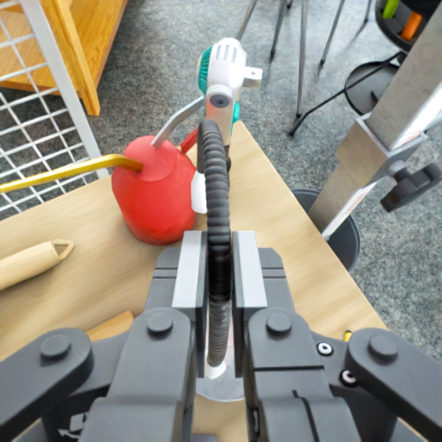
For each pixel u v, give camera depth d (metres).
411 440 0.075
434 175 0.284
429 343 1.212
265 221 0.413
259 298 0.085
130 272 0.382
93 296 0.370
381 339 0.071
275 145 1.485
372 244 1.339
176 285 0.089
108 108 1.509
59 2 1.063
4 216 1.300
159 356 0.069
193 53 1.654
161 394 0.062
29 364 0.067
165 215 0.328
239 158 0.444
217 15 1.759
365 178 0.321
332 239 1.135
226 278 0.112
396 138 0.278
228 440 0.328
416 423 0.061
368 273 1.295
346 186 0.359
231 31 1.722
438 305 1.264
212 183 0.110
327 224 0.423
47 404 0.064
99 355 0.076
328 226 0.428
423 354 0.069
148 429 0.051
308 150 1.484
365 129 0.296
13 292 0.367
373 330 0.075
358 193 0.361
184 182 0.327
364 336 0.073
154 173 0.303
